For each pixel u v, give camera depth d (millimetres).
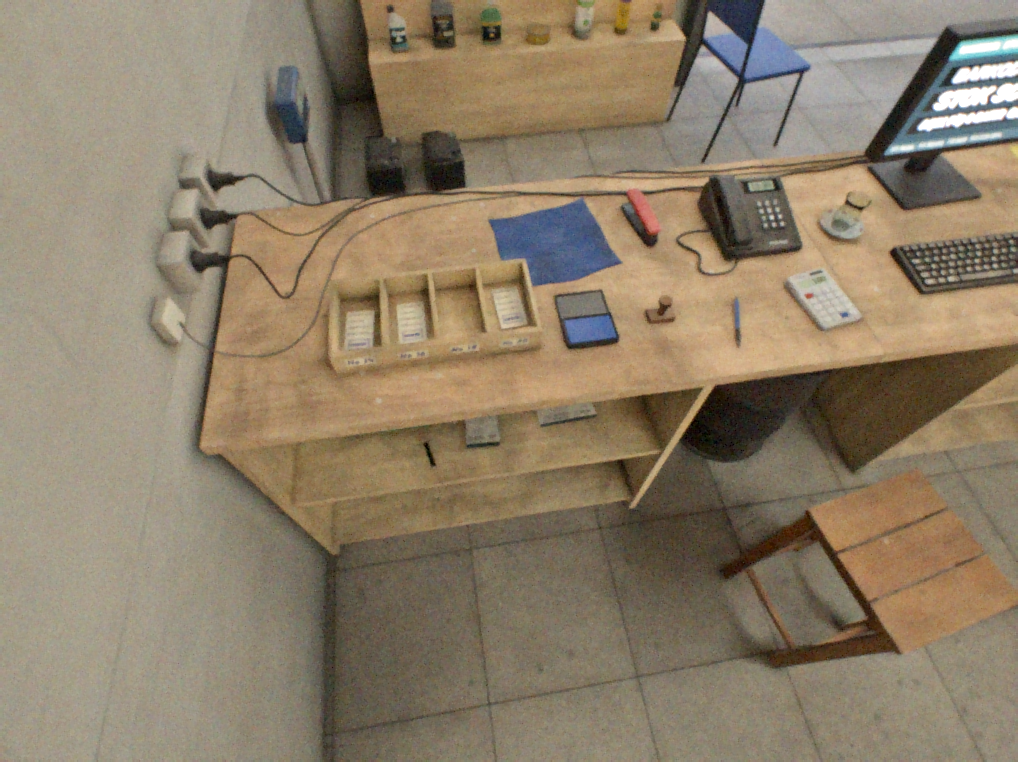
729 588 1728
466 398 1043
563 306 1164
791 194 1370
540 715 1539
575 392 1052
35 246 681
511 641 1641
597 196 1362
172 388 960
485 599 1705
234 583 1096
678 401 1308
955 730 1528
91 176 810
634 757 1488
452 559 1770
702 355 1101
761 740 1511
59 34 781
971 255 1226
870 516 1228
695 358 1097
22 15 712
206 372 1095
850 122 3097
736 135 3024
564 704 1554
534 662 1611
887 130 1221
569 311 1157
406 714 1539
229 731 1000
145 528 828
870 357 1108
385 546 1792
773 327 1141
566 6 2694
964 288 1199
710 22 3715
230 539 1104
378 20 2614
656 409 1465
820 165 1427
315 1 2732
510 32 2734
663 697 1565
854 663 1616
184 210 1029
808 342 1120
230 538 1104
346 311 1149
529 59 2670
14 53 689
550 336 1124
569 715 1540
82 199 783
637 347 1111
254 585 1189
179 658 873
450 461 1443
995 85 1154
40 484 639
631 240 1278
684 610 1692
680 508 1868
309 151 1958
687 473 1937
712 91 3260
